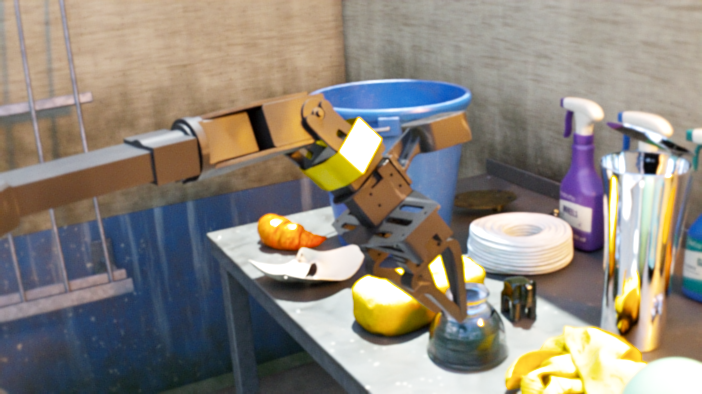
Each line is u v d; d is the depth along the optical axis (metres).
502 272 1.208
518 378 0.891
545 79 1.518
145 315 2.199
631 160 0.969
